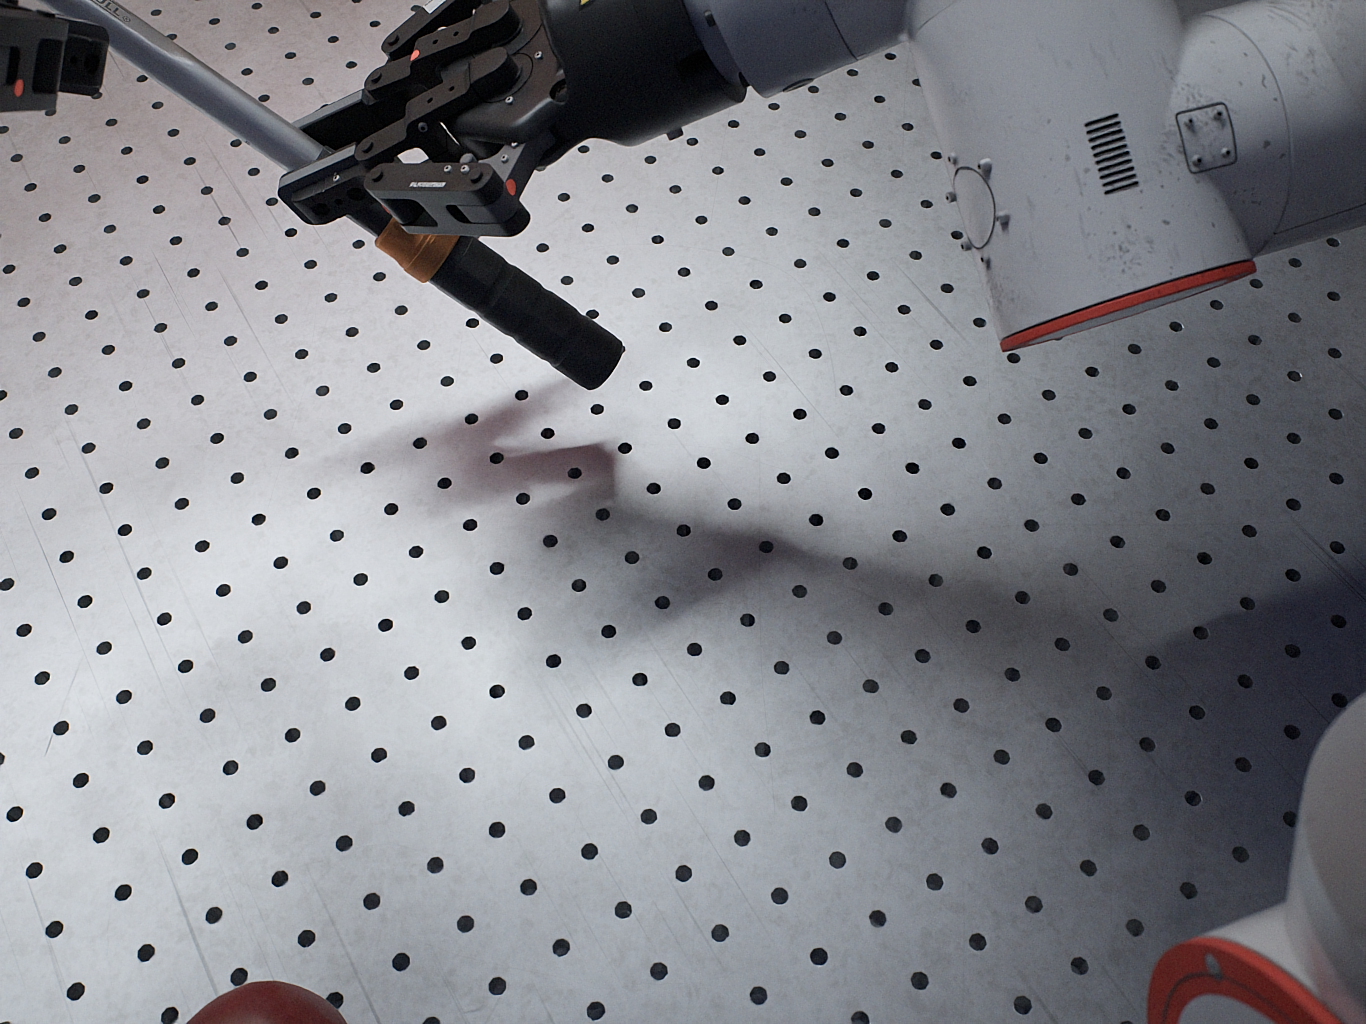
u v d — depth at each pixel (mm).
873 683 527
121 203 671
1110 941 469
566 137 455
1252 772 502
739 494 573
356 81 719
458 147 489
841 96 708
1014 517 565
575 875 484
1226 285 633
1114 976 463
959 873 483
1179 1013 296
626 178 677
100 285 642
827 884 481
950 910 476
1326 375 604
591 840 491
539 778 504
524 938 472
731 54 427
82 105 711
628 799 499
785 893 484
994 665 528
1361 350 611
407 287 639
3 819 498
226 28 744
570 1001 460
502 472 580
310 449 588
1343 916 230
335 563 556
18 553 561
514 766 507
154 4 756
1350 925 228
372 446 588
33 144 695
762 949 469
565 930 474
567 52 434
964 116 402
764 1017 457
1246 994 263
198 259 650
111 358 617
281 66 726
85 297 638
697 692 523
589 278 640
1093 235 383
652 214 663
